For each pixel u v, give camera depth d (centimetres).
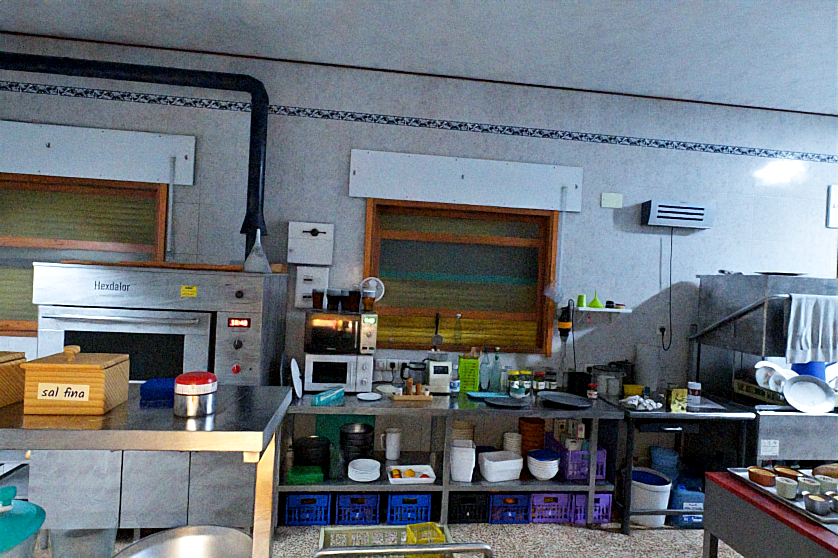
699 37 296.6
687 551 297.3
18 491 288.5
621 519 333.9
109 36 334.8
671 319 396.2
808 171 409.0
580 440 349.9
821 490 184.2
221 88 337.4
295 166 359.5
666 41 303.4
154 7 293.8
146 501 265.6
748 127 402.1
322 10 287.6
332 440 355.9
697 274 389.7
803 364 382.3
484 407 307.5
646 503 324.4
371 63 356.6
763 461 326.3
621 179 389.6
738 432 325.2
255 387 94.3
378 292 359.4
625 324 391.5
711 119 398.1
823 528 159.5
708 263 399.4
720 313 362.2
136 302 261.0
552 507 324.3
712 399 358.8
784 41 296.2
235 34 322.7
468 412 301.6
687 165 396.1
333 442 355.5
